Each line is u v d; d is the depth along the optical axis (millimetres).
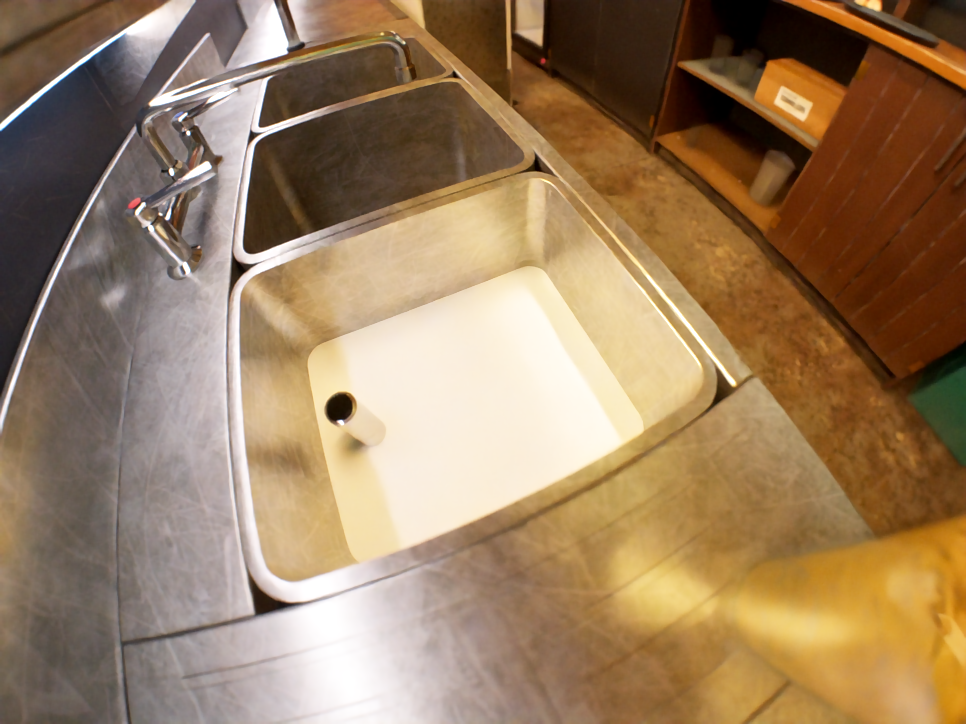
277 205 507
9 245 158
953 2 670
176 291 299
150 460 196
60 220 213
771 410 219
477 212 390
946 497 660
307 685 123
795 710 101
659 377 307
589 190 371
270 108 616
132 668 108
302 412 336
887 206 789
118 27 117
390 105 545
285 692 119
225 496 188
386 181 643
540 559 174
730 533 172
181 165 335
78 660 88
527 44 2430
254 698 113
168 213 305
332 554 248
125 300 265
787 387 977
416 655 139
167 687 107
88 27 96
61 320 184
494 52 1758
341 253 346
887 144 737
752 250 1347
